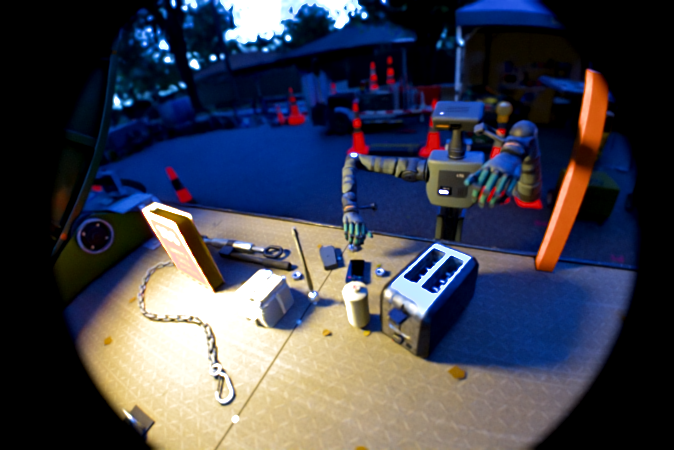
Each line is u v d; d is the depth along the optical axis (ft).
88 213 3.275
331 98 20.254
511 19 9.418
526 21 9.195
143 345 2.431
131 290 3.174
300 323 2.511
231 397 1.930
